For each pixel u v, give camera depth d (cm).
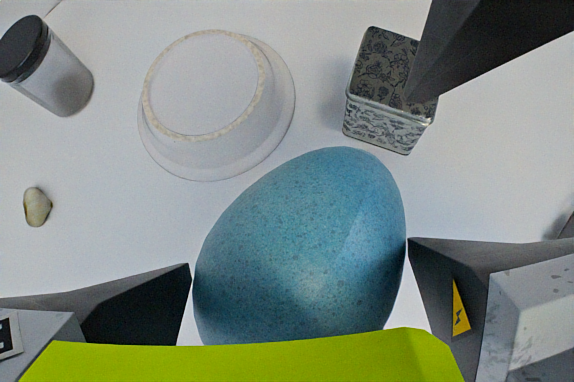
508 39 7.0
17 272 42.1
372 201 10.4
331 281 9.4
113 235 41.8
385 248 10.2
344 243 9.6
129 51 46.3
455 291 6.9
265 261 9.6
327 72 43.4
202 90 39.1
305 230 9.7
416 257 10.4
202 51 40.1
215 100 38.8
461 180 39.9
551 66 41.6
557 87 41.0
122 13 47.8
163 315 9.5
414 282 38.4
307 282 9.3
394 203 10.9
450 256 7.4
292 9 45.4
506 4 5.9
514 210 38.8
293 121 42.6
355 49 43.7
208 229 41.1
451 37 7.1
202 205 41.6
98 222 42.3
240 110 38.4
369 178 10.8
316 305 9.3
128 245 41.5
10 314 5.7
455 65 8.1
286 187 10.5
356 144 41.6
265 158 41.8
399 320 37.8
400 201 11.4
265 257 9.6
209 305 10.1
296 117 42.6
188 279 11.8
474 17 6.3
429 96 9.6
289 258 9.5
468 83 41.9
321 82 43.2
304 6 45.4
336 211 9.9
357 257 9.7
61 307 6.6
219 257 10.2
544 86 41.1
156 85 39.8
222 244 10.4
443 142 40.9
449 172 40.2
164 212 41.8
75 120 45.1
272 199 10.4
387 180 11.2
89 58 46.8
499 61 7.9
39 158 44.7
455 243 8.9
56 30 48.8
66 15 49.2
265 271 9.5
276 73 41.3
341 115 42.3
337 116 42.3
